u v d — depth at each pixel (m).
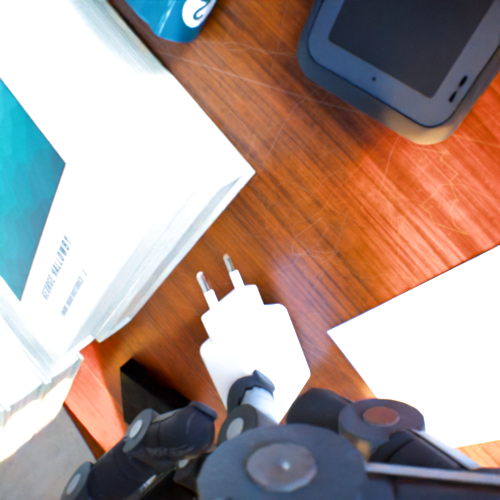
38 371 0.249
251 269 0.191
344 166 0.145
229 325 0.165
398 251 0.147
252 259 0.188
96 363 0.336
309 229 0.164
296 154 0.154
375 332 0.166
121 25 0.171
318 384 0.198
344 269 0.163
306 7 0.129
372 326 0.166
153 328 0.261
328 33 0.113
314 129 0.146
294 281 0.180
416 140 0.113
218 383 0.175
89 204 0.141
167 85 0.169
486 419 0.154
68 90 0.136
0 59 0.136
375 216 0.146
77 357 0.273
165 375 0.278
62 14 0.148
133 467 0.127
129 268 0.174
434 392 0.162
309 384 0.202
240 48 0.148
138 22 0.168
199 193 0.146
